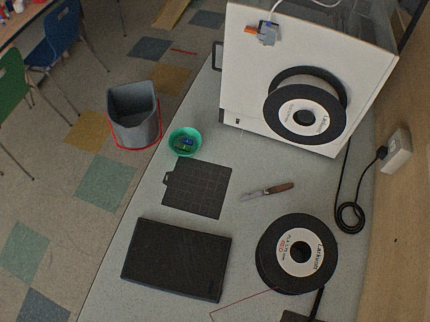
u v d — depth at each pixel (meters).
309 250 0.643
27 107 1.893
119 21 2.448
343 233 0.721
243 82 0.701
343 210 0.754
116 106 1.753
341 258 0.686
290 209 0.754
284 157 0.834
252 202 0.761
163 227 0.709
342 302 0.627
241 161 0.822
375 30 0.621
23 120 1.829
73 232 1.448
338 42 0.505
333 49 0.524
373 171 0.821
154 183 0.779
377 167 0.807
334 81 0.577
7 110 1.271
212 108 0.916
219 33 2.344
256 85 0.694
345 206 0.754
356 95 0.599
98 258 1.388
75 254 1.388
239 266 0.676
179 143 0.842
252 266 0.676
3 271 1.290
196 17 2.475
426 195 0.493
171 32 2.338
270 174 0.804
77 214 1.502
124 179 1.623
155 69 2.085
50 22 1.277
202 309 0.621
